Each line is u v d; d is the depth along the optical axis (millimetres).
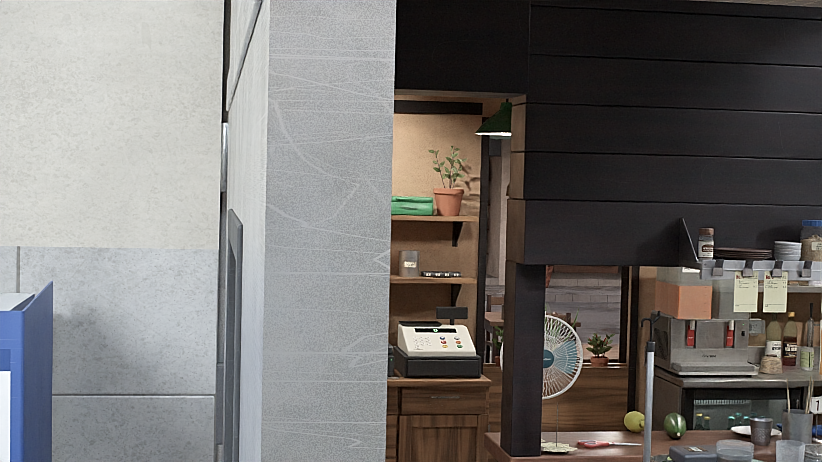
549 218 3927
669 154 4008
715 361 6180
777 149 4062
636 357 6489
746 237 4027
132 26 1278
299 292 404
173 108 1287
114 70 1277
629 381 6489
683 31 3998
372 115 405
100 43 1274
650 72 3987
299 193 403
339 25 402
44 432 1169
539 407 4051
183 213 1293
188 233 1295
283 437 405
